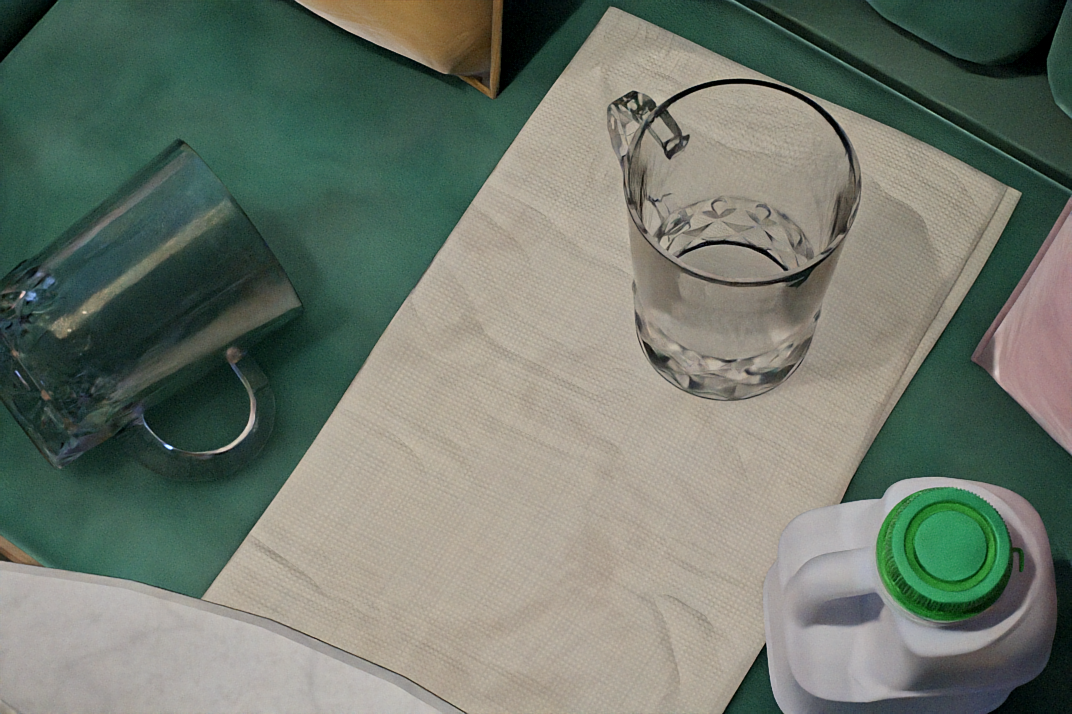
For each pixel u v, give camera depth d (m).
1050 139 0.968
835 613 0.771
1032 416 0.875
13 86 0.981
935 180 0.945
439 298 0.930
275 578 0.880
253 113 0.972
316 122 0.969
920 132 0.958
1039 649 0.740
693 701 0.853
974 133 0.980
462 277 0.934
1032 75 0.982
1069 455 0.894
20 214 0.954
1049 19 0.942
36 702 0.576
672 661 0.860
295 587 0.878
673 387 0.909
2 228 0.952
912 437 0.899
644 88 0.969
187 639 0.582
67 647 0.582
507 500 0.891
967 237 0.934
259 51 0.985
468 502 0.891
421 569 0.880
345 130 0.967
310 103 0.973
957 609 0.698
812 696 0.782
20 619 0.585
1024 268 0.929
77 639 0.582
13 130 0.972
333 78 0.978
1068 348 0.817
